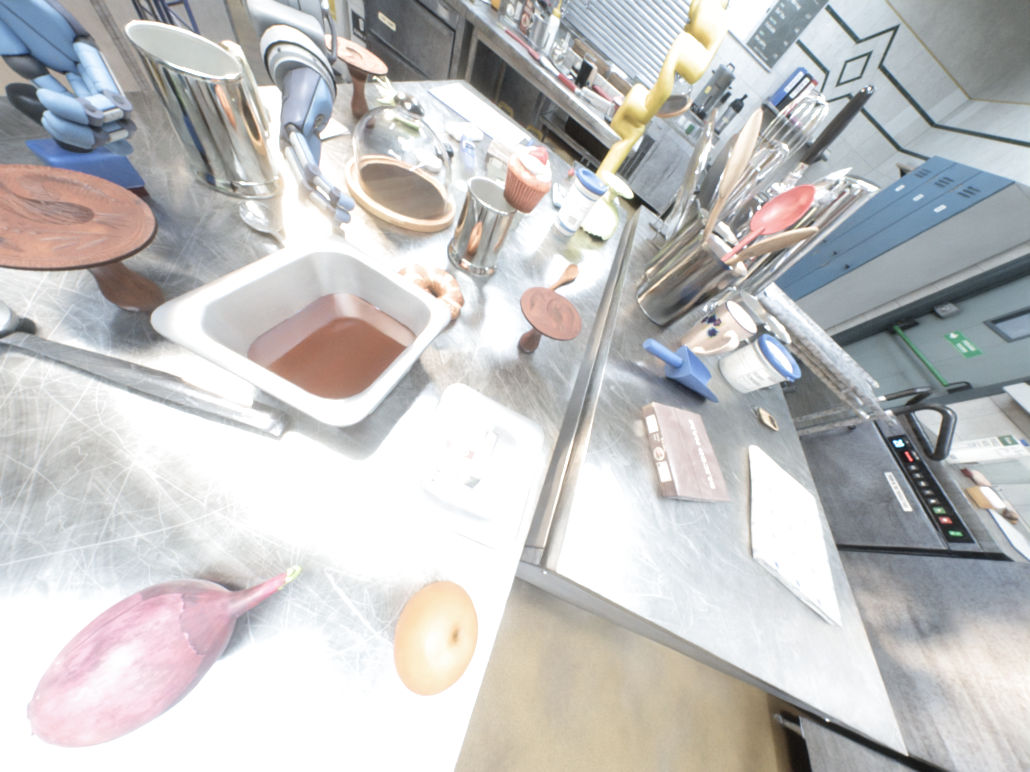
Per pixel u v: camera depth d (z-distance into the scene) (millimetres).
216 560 204
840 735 1044
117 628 138
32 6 176
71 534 182
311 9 274
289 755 179
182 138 305
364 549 244
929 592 1046
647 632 459
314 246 252
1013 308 1844
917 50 2688
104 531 188
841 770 1004
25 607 164
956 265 2066
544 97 1979
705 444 419
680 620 292
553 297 402
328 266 271
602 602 330
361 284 293
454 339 396
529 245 609
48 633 163
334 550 235
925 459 1231
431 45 1488
